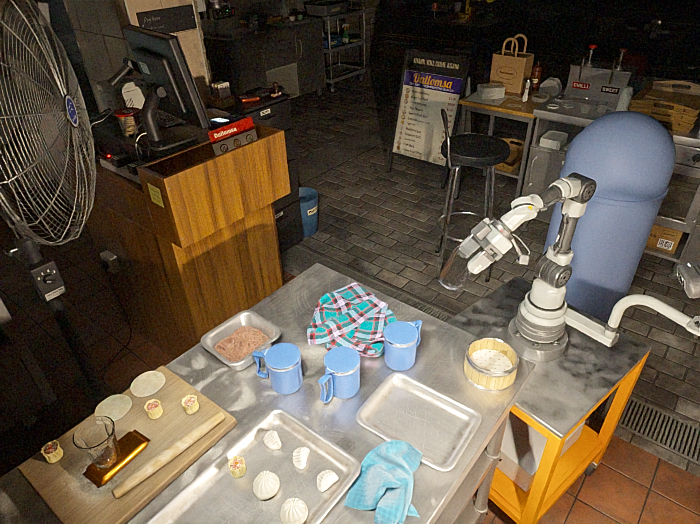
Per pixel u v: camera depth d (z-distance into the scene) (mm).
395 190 3966
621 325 2608
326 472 1030
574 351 1527
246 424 1163
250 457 1090
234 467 1035
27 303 2899
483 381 1214
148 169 1714
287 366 1172
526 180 3162
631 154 2082
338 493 994
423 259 3158
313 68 5729
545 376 1448
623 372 1452
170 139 1919
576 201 1269
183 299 2028
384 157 4518
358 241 3356
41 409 2257
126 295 2487
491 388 1219
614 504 1823
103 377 2408
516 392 1220
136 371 2434
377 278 3010
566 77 6511
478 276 2998
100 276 3103
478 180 4078
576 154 2244
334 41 6048
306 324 1444
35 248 1708
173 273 1968
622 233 2260
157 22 2300
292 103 5929
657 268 3010
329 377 1157
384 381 1230
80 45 2616
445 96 3744
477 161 2491
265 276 2418
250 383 1266
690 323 1146
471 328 1625
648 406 2180
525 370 1276
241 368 1284
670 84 2838
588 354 1515
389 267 3095
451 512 1361
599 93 2964
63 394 2329
